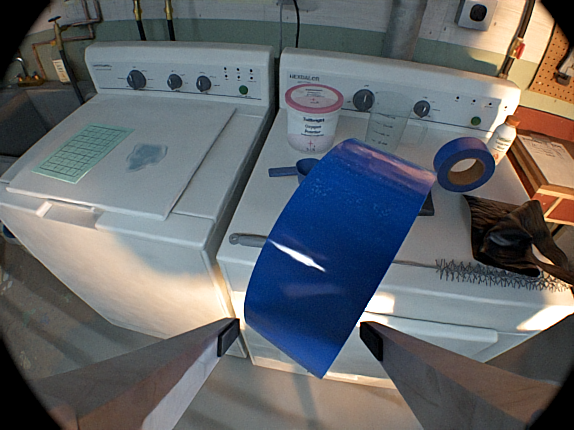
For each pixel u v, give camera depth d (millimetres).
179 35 1023
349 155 129
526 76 900
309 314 111
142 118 820
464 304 507
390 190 115
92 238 618
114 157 689
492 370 56
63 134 761
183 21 981
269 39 991
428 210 601
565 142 995
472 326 572
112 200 587
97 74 920
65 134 761
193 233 560
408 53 857
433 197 657
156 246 583
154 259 631
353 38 941
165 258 617
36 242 719
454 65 937
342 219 110
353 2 857
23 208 586
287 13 916
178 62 853
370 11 867
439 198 655
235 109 904
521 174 948
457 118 832
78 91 1108
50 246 714
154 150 710
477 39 857
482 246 540
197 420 1045
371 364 768
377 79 795
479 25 785
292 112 682
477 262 535
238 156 735
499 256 528
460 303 506
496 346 639
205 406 1083
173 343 79
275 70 1074
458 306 515
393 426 1052
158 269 668
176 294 769
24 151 1227
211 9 938
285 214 116
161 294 794
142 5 950
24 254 1512
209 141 745
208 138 754
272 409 1090
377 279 101
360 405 1108
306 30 948
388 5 844
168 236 552
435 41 894
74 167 655
